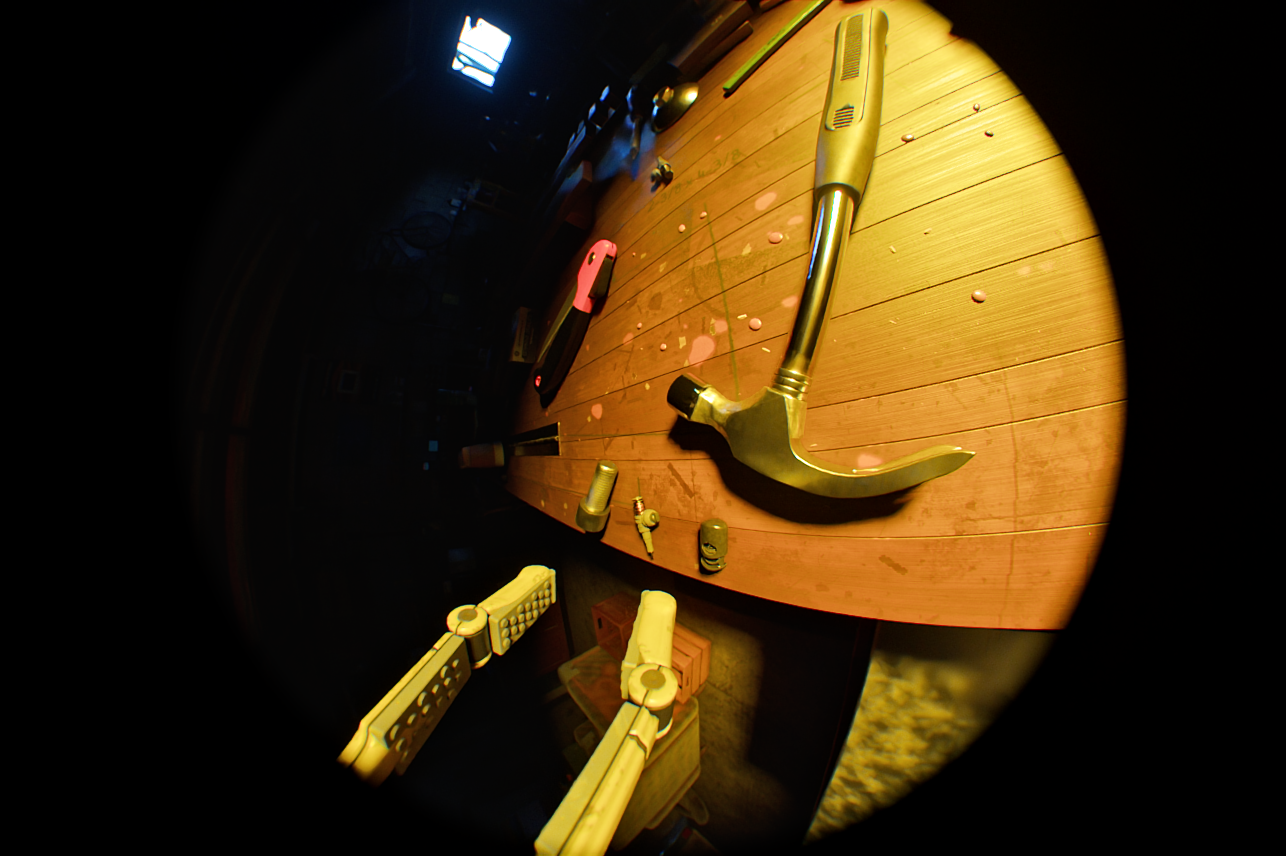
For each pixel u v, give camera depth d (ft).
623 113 0.978
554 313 1.210
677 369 0.578
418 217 7.017
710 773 2.274
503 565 5.858
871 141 0.216
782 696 2.068
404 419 5.977
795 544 0.344
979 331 0.177
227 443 1.246
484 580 5.353
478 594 5.430
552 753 4.148
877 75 0.172
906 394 0.252
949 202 0.182
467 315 8.327
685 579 3.703
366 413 5.380
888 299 0.270
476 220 8.912
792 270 0.385
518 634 0.190
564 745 4.531
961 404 0.195
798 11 0.262
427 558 5.509
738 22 0.365
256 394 1.863
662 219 0.657
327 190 3.247
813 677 1.897
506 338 2.140
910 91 0.171
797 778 1.350
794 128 0.352
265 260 1.606
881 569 0.239
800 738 1.638
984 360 0.173
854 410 0.306
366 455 5.160
